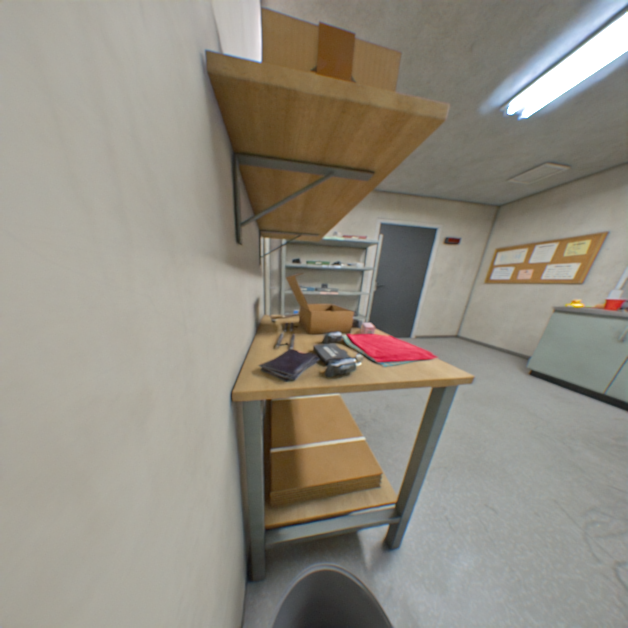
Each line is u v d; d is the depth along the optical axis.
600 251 1.548
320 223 0.583
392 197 2.031
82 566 0.066
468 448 0.866
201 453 0.170
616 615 0.431
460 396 1.278
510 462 0.803
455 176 1.684
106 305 0.074
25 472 0.050
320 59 0.225
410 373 0.348
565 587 0.469
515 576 0.485
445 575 0.482
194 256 0.153
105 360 0.074
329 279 2.200
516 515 0.615
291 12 0.693
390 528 0.527
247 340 0.436
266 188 0.374
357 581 0.348
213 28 0.193
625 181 1.439
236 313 0.314
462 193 1.984
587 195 1.615
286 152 0.268
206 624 0.186
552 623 0.418
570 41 0.749
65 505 0.060
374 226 2.095
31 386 0.052
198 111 0.158
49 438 0.056
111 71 0.076
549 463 0.804
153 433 0.103
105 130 0.073
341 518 0.477
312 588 0.369
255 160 0.283
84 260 0.065
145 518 0.097
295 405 0.796
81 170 0.064
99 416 0.071
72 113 0.061
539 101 0.975
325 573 0.364
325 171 0.306
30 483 0.051
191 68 0.145
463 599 0.446
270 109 0.202
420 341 2.524
